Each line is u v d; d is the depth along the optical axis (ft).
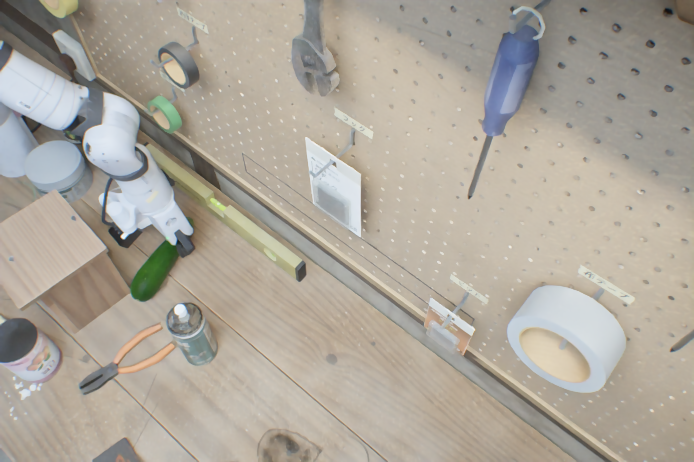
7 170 4.199
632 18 1.330
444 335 2.808
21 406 3.437
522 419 3.464
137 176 3.098
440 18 1.696
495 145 1.896
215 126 3.260
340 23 1.997
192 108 3.303
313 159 2.490
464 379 3.547
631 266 1.856
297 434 3.375
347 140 2.460
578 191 1.791
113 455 3.267
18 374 3.364
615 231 1.801
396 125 2.170
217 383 3.519
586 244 1.925
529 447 3.352
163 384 3.513
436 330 2.832
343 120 2.377
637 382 2.250
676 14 1.261
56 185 3.975
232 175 3.530
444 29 1.713
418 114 2.046
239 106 2.905
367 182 2.581
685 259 1.694
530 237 2.091
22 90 2.586
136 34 3.137
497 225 2.171
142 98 3.717
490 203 2.112
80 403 3.449
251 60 2.539
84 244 3.303
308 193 3.048
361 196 2.700
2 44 2.532
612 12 1.351
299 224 3.358
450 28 1.696
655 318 1.943
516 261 2.243
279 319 3.731
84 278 3.398
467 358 3.394
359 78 2.129
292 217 3.380
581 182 1.759
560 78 1.563
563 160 1.748
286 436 3.366
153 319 3.722
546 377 2.212
